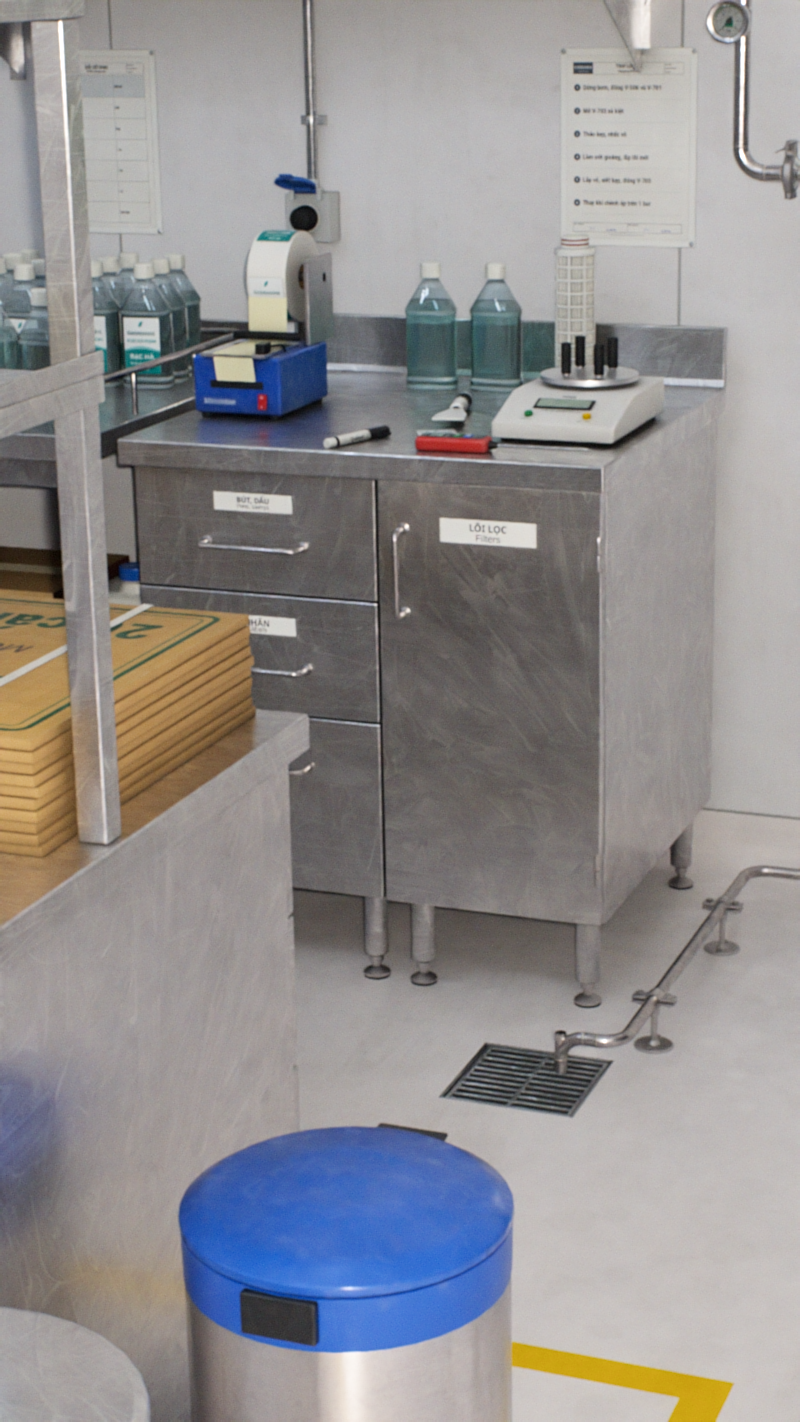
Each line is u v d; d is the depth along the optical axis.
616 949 4.130
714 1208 3.281
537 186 4.276
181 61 4.448
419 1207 2.217
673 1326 3.004
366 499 3.759
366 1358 2.152
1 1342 1.816
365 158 4.374
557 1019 3.866
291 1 4.344
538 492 3.656
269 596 3.863
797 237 4.141
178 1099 2.466
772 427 4.244
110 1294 2.365
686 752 4.197
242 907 2.568
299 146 4.412
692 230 4.198
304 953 4.138
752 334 4.212
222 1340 2.198
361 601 3.815
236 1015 2.578
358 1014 3.898
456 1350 2.188
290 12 4.350
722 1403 2.843
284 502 3.808
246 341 4.067
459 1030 3.834
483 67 4.253
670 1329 2.998
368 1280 2.134
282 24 4.361
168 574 3.916
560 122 4.229
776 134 4.107
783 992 3.950
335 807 3.922
